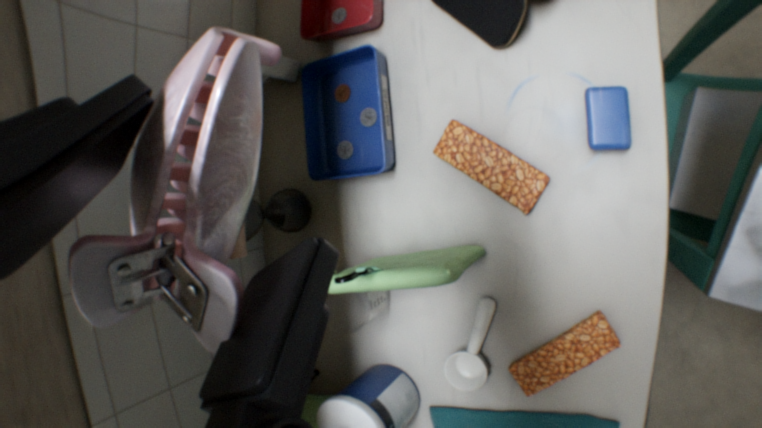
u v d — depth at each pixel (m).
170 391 0.396
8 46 0.262
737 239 0.259
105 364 0.328
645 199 0.300
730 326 0.868
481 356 0.390
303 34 0.438
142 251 0.068
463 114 0.381
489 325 0.381
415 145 0.412
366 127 0.436
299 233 0.513
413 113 0.409
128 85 0.058
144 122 0.072
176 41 0.399
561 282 0.350
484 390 0.404
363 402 0.381
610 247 0.322
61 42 0.287
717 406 0.902
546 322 0.362
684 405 0.944
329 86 0.455
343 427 0.380
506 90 0.355
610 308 0.327
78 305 0.067
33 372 0.276
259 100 0.078
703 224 0.724
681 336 0.936
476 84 0.369
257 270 0.540
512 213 0.368
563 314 0.352
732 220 0.266
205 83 0.079
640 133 0.295
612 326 0.327
